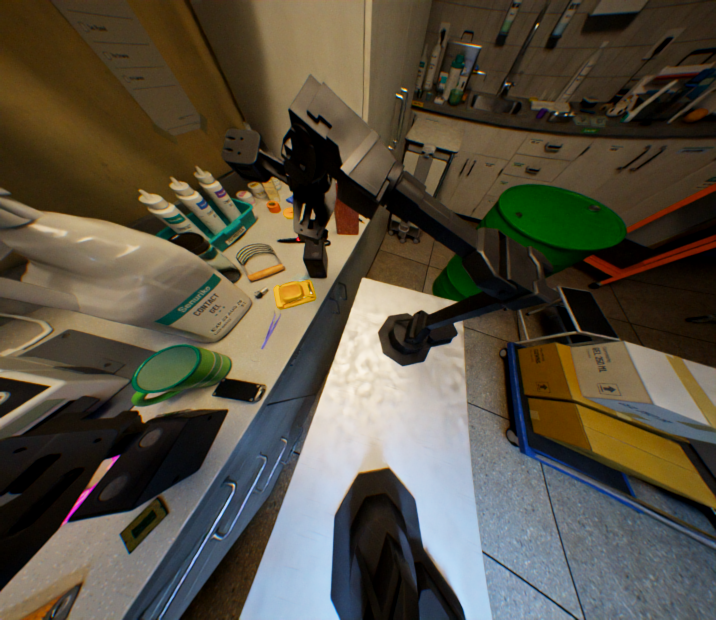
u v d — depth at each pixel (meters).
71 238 0.267
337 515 0.406
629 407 0.869
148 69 0.525
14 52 0.417
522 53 1.528
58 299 0.290
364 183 0.170
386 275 1.779
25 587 0.315
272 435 0.625
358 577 0.331
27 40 0.423
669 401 0.796
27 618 0.295
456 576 0.398
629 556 1.050
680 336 1.729
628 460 0.868
